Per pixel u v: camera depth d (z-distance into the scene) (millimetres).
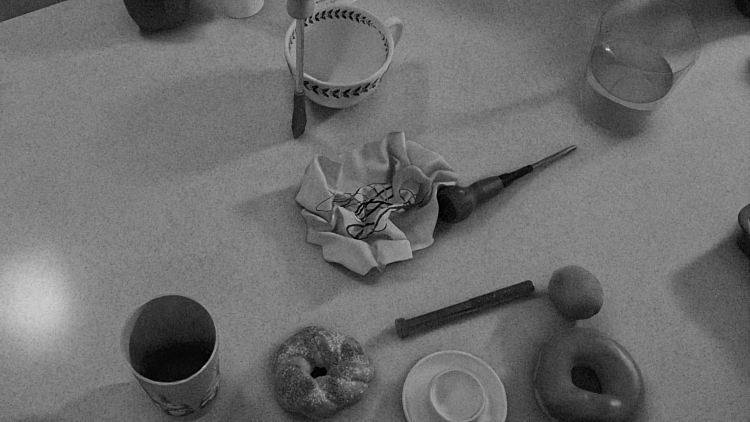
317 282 852
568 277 808
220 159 932
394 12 1055
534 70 1006
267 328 824
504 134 954
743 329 825
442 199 867
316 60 983
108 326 824
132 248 871
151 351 761
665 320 831
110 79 993
